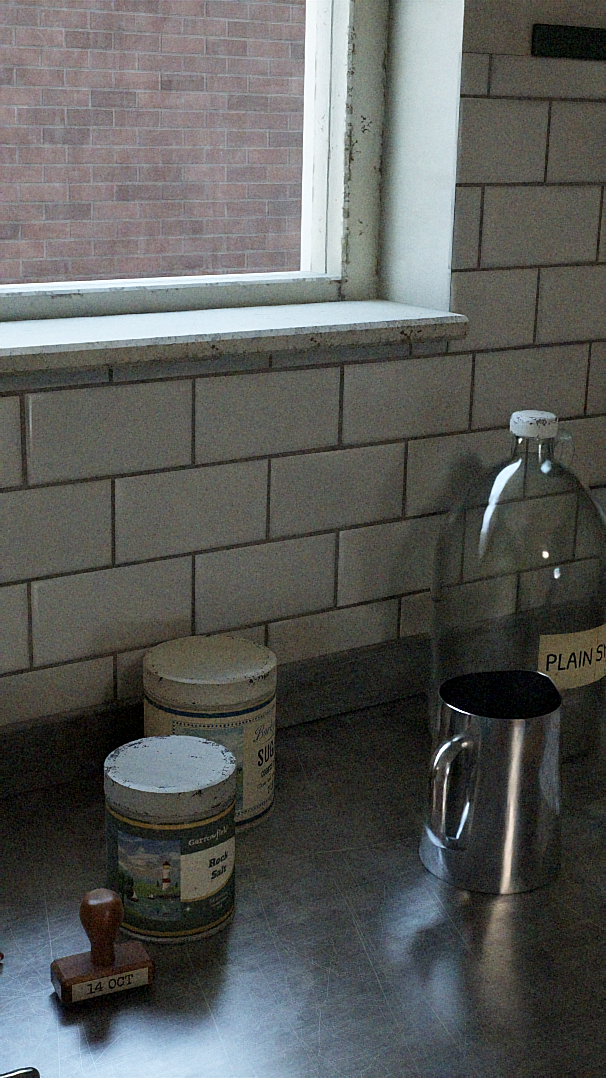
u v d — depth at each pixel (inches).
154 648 44.93
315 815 45.27
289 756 49.42
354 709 53.25
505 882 40.70
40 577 45.42
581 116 53.04
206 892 37.99
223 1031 34.46
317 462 50.25
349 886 41.11
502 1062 33.54
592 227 54.70
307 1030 34.57
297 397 49.12
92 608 46.66
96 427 45.12
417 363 51.64
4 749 45.46
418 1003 35.72
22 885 40.79
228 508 48.64
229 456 48.16
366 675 53.16
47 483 44.75
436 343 51.87
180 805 36.92
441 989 36.32
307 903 40.17
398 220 53.71
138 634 47.88
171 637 48.65
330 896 40.56
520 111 51.40
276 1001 35.68
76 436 44.81
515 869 40.66
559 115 52.44
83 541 45.86
